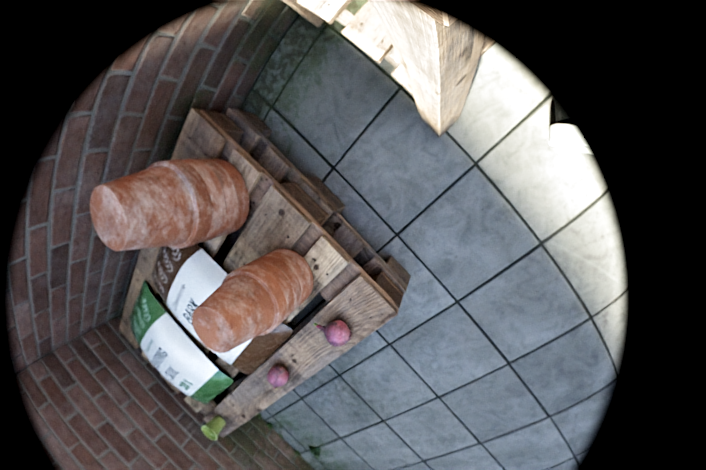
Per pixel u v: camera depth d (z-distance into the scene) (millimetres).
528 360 878
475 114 672
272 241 760
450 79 278
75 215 726
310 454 1613
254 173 697
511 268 794
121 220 470
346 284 747
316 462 1622
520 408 959
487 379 969
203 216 598
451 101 401
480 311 885
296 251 767
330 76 772
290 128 888
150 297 1053
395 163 809
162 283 893
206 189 592
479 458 1128
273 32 724
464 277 863
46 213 624
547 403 905
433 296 930
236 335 517
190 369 1058
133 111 618
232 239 995
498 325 878
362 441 1375
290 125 886
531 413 948
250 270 597
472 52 241
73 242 794
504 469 1100
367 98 762
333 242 714
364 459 1431
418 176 799
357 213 919
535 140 636
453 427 1118
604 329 730
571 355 809
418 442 1230
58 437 953
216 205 626
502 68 591
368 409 1267
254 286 572
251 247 798
